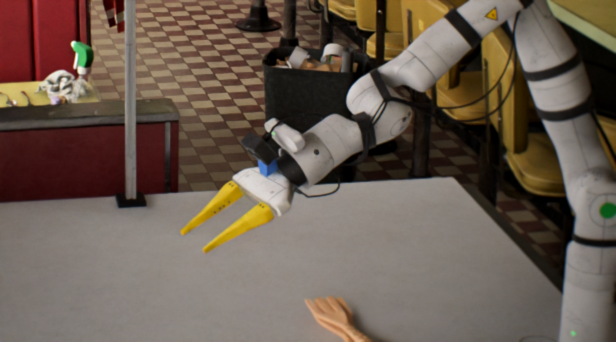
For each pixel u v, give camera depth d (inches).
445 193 127.10
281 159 88.80
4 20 192.71
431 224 120.49
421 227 119.87
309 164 88.16
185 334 101.35
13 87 175.50
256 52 296.68
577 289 96.43
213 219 120.94
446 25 90.39
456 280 110.24
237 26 314.00
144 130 130.64
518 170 164.65
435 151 242.26
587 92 93.27
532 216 216.07
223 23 317.75
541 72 92.52
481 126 184.20
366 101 90.29
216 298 106.81
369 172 232.63
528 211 217.90
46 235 117.35
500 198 222.72
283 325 102.84
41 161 129.39
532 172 161.43
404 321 103.65
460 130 247.92
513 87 155.80
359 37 300.69
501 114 160.58
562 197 160.42
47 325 102.37
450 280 110.23
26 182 129.63
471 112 182.99
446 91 188.55
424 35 90.92
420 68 90.06
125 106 122.02
